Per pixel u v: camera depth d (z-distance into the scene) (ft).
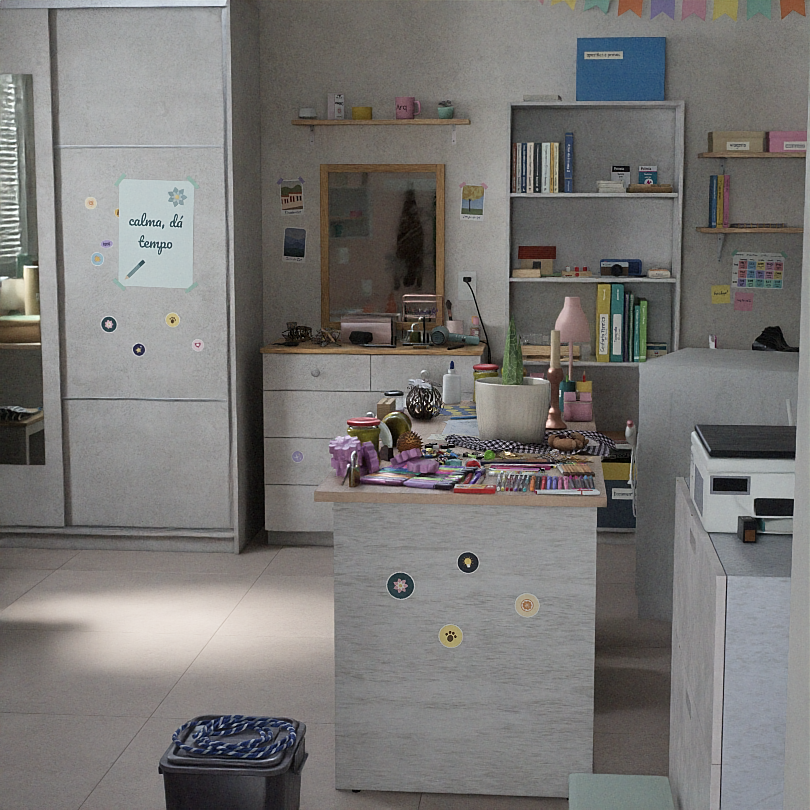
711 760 7.600
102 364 20.096
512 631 11.859
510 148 20.150
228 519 20.222
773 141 20.030
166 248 19.794
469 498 11.643
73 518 20.429
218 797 10.246
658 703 14.294
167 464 20.199
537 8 20.650
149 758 12.909
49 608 17.547
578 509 11.676
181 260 19.797
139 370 20.058
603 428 21.286
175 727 13.655
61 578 18.905
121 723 13.757
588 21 20.609
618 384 21.181
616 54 19.973
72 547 20.425
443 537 11.809
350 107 21.077
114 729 13.604
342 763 12.144
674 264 20.468
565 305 15.552
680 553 9.612
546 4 20.631
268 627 16.783
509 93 20.842
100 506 20.369
